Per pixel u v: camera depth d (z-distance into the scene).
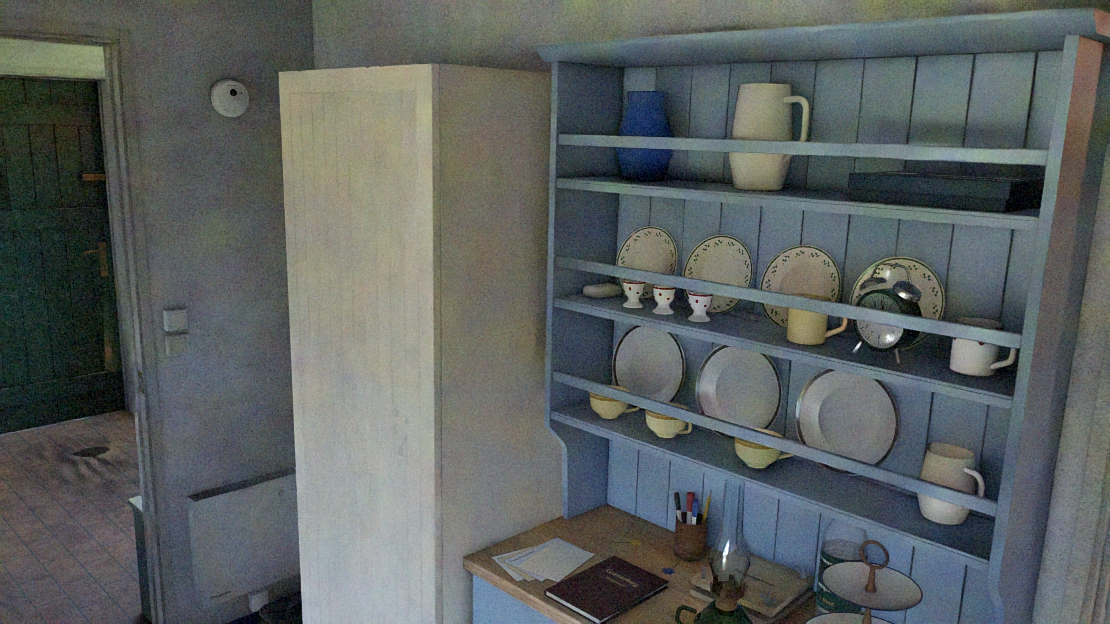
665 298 1.746
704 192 1.584
